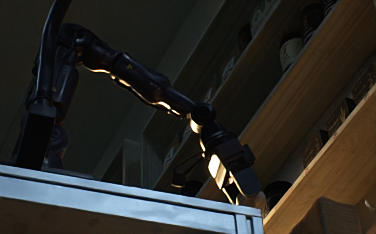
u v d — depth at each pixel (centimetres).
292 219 224.8
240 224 124.1
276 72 275.9
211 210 124.8
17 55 395.9
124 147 353.0
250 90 280.3
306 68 238.4
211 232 122.0
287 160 260.8
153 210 121.4
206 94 304.7
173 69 381.6
